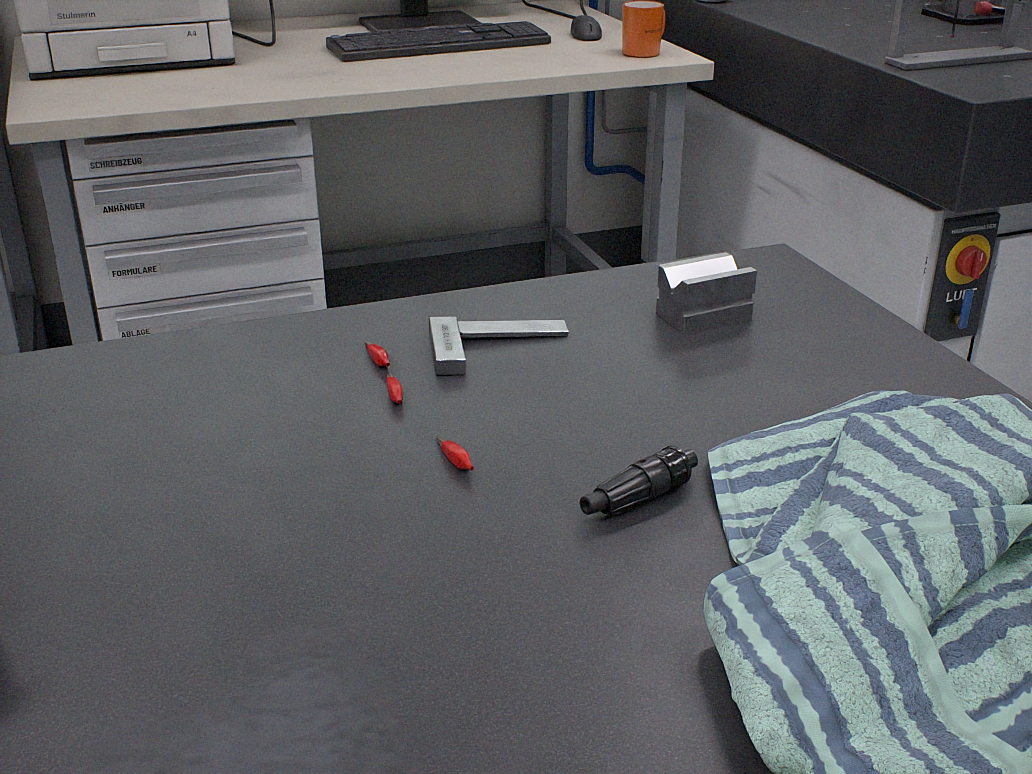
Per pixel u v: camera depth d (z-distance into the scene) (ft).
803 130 7.127
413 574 1.948
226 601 1.886
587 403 2.470
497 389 2.526
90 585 1.923
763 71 7.445
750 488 2.124
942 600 1.663
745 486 2.130
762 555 1.908
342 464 2.256
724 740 1.616
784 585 1.698
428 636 1.810
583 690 1.703
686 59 7.419
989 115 5.752
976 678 1.633
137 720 1.651
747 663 1.612
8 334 6.822
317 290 7.280
